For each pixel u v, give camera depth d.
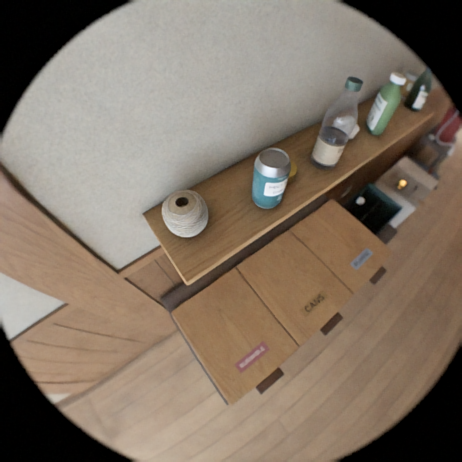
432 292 1.462
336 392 1.171
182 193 0.414
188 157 0.450
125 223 0.470
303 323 0.772
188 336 0.750
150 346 1.276
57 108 0.245
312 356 1.280
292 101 0.518
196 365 1.258
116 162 0.357
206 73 0.340
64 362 0.738
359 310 1.417
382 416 1.077
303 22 0.363
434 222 1.783
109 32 0.218
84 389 1.114
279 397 1.169
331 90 0.578
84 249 0.430
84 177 0.338
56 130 0.263
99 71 0.246
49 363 0.667
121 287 0.617
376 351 1.280
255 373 0.691
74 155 0.303
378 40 0.523
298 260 0.897
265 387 0.671
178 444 1.035
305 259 0.899
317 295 0.823
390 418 1.061
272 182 0.405
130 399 1.149
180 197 0.407
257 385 0.676
